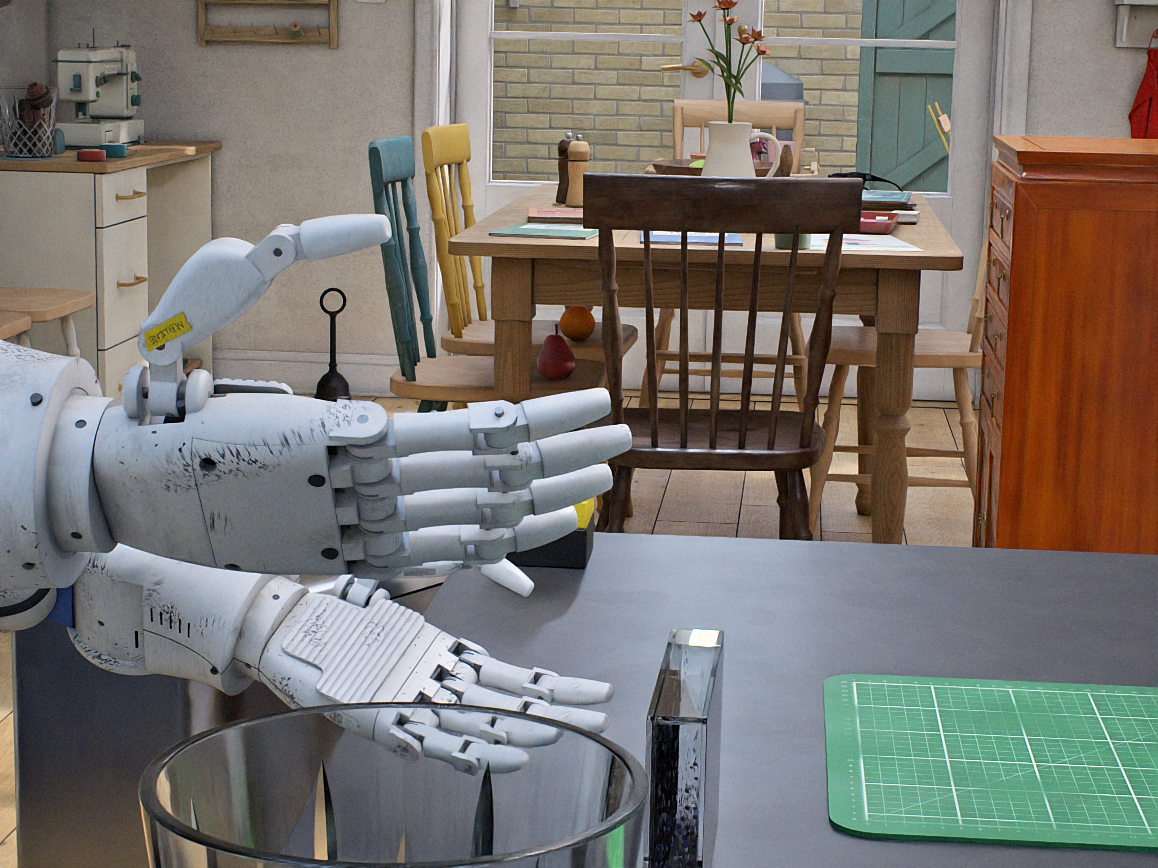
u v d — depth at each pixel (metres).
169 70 6.792
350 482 0.758
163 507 0.769
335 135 6.777
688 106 5.779
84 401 0.776
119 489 0.765
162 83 6.801
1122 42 6.489
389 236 0.733
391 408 6.681
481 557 0.801
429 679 1.151
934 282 6.928
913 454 5.232
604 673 1.491
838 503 5.478
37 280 5.736
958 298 6.914
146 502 0.768
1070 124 6.561
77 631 1.201
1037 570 1.800
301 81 6.759
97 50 6.258
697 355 5.480
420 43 6.684
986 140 6.824
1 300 5.433
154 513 0.773
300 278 6.863
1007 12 6.512
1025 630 1.619
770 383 7.016
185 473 0.754
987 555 1.848
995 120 6.715
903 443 4.072
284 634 1.157
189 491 0.761
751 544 1.870
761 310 4.043
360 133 6.769
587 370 4.486
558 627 1.602
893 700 1.433
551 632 1.588
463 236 4.059
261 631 1.150
